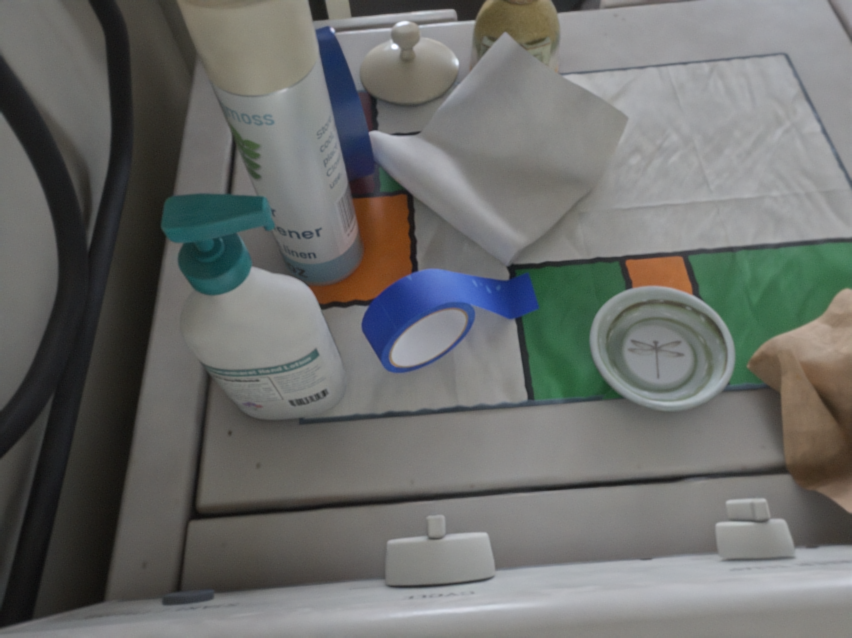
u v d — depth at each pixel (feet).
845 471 1.411
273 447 1.529
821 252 1.719
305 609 0.951
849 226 1.756
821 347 1.457
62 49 1.809
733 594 0.872
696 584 0.899
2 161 1.513
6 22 1.575
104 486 1.835
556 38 1.972
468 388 1.576
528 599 0.891
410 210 1.855
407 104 2.026
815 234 1.748
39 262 1.619
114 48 1.734
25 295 1.553
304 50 1.197
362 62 2.121
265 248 1.816
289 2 1.113
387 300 1.438
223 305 1.182
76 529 1.685
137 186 2.196
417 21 2.277
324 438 1.533
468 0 5.626
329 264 1.673
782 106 1.983
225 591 1.331
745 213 1.793
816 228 1.758
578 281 1.711
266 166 1.371
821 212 1.783
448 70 2.063
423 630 0.864
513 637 0.855
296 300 1.258
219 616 0.955
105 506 1.832
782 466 1.463
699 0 2.274
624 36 2.178
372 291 1.726
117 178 1.853
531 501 1.442
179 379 1.632
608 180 1.875
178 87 2.648
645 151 1.922
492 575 1.140
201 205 1.034
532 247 1.772
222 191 1.935
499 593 0.955
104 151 1.992
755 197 1.819
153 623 0.941
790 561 1.078
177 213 1.029
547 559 1.381
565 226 1.801
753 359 1.557
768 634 0.846
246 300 1.192
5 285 1.485
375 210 1.861
